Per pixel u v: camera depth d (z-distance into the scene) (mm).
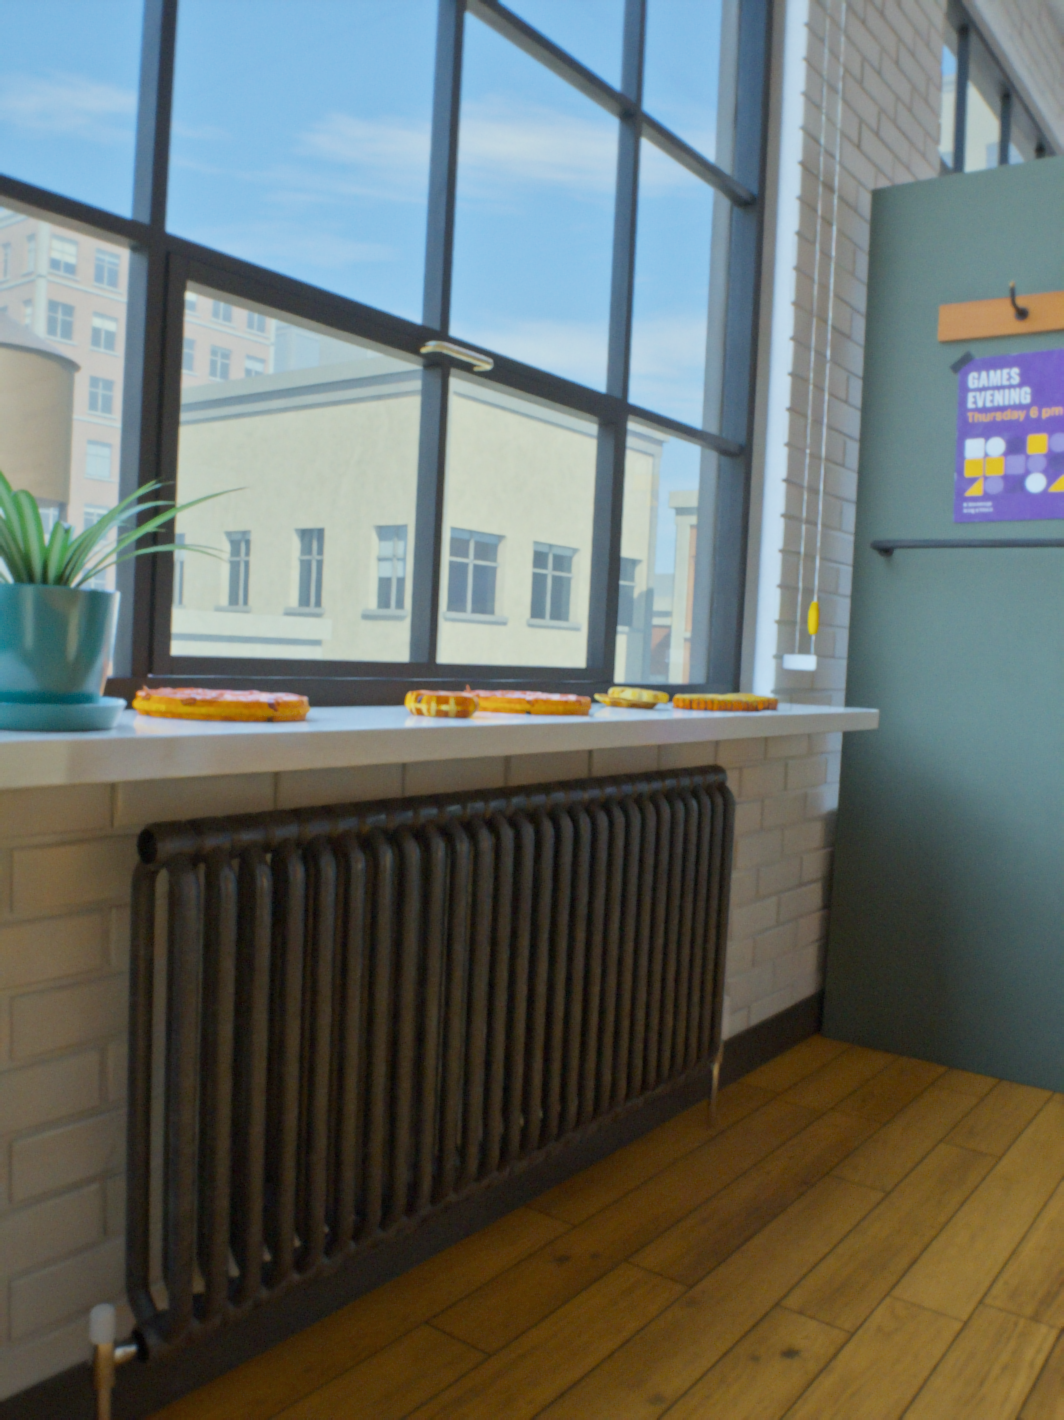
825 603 2678
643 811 1834
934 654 2597
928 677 2606
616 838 1757
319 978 1282
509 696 1598
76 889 1185
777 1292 1618
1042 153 4359
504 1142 1597
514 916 1583
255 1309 1273
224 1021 1173
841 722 2225
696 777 1993
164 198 1310
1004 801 2509
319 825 1296
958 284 2551
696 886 1987
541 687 1947
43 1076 1168
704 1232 1786
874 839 2684
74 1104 1199
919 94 2997
